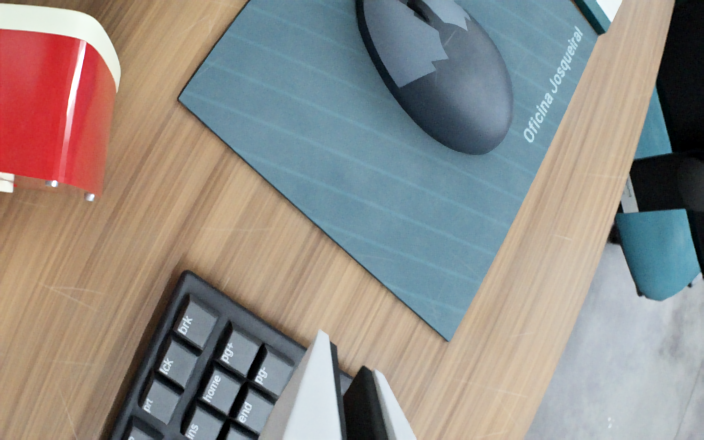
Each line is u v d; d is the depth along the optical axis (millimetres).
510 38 312
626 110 346
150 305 250
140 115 251
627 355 1276
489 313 306
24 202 231
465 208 299
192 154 258
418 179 291
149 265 251
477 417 302
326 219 275
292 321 271
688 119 539
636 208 644
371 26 272
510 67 312
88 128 183
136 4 250
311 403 51
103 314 243
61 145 165
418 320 292
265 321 258
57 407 233
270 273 269
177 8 257
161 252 253
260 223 268
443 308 293
